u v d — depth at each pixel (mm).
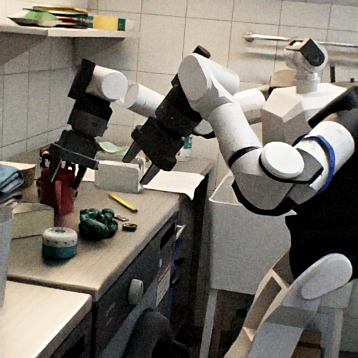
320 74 2794
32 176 1799
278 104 1553
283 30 2788
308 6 2747
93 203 1698
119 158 2214
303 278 1584
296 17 2766
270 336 1642
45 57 2563
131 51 2942
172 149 1349
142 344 1456
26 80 2423
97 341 1194
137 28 2915
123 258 1323
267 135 1618
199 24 2855
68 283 1176
